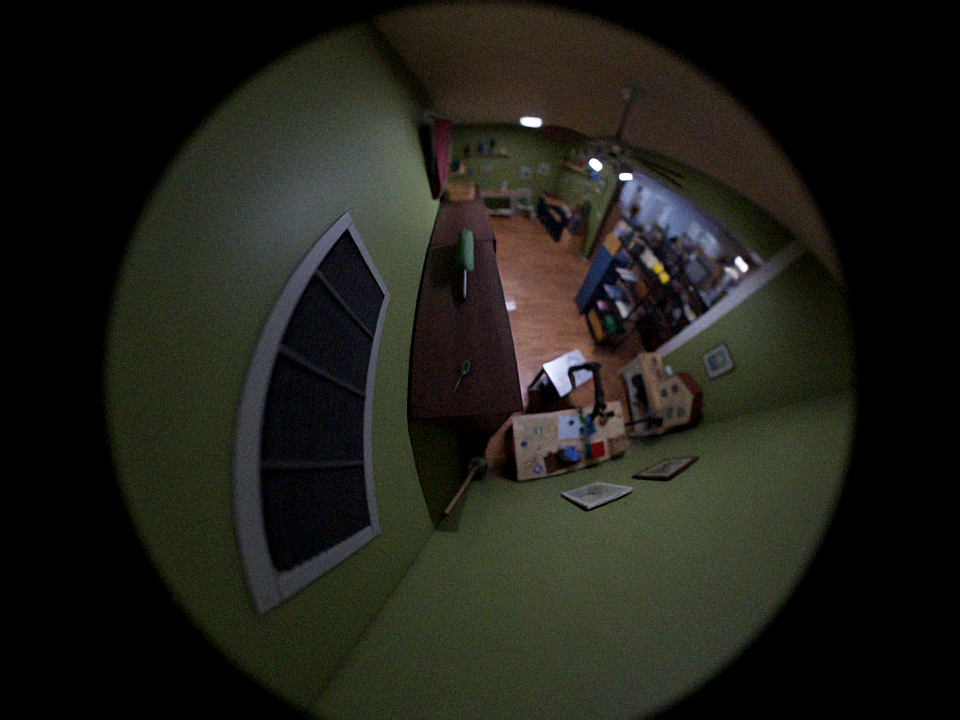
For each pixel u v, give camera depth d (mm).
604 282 2112
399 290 541
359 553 184
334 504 184
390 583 212
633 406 2132
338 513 182
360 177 200
